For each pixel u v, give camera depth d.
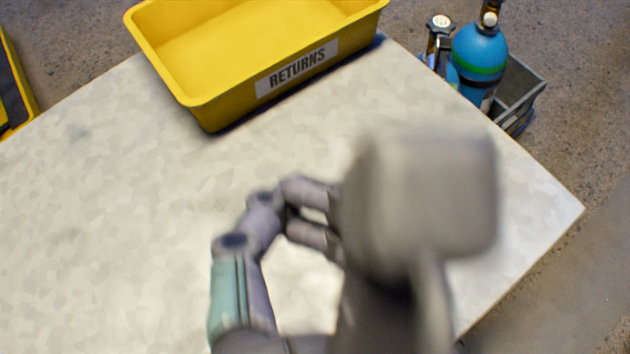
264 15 0.736
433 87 0.646
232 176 0.596
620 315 1.155
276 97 0.654
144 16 0.662
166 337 0.499
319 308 0.506
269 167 0.599
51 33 1.904
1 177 0.623
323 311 0.505
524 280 1.238
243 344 0.090
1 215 0.591
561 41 1.678
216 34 0.722
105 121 0.657
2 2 2.099
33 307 0.522
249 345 0.089
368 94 0.646
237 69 0.681
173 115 0.652
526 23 1.732
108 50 1.802
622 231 1.279
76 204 0.591
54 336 0.504
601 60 1.622
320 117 0.632
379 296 0.052
